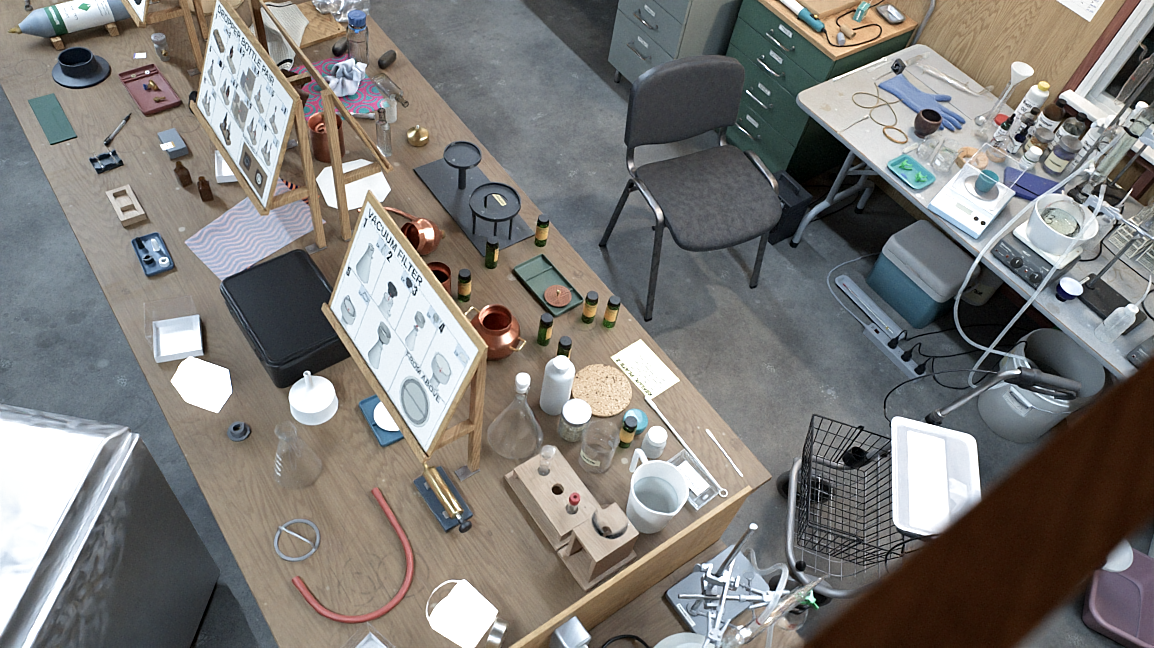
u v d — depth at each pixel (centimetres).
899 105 316.0
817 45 330.8
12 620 152.3
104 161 230.5
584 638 157.6
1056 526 26.3
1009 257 268.8
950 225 279.8
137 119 242.0
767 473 199.1
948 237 379.0
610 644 178.8
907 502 230.4
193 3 256.8
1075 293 263.7
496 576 176.3
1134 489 27.5
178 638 228.5
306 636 164.5
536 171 376.6
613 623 181.6
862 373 332.1
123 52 258.2
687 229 301.1
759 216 311.8
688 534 169.2
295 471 184.5
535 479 185.7
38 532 160.8
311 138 236.6
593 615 171.0
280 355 189.2
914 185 289.3
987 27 324.3
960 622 24.0
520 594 174.7
